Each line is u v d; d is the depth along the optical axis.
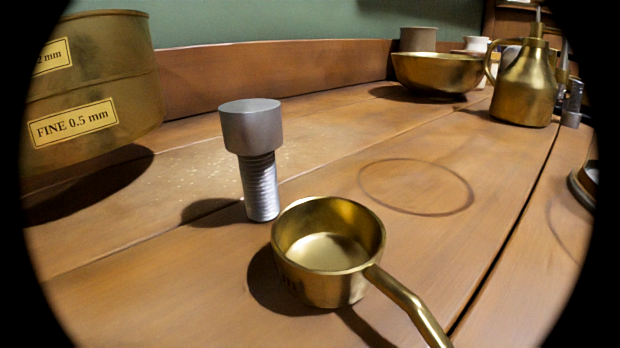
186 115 0.351
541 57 0.261
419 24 0.676
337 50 0.487
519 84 0.274
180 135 0.286
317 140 0.259
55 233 0.135
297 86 0.457
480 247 0.121
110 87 0.137
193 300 0.100
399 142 0.248
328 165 0.207
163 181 0.191
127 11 0.138
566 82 0.323
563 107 0.337
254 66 0.391
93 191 0.179
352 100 0.420
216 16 0.351
